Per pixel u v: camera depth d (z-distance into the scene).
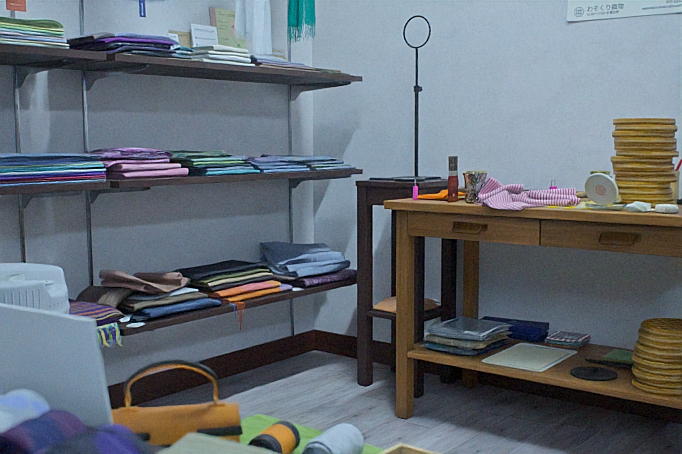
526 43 2.977
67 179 2.332
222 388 3.167
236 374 3.357
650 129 2.318
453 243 3.156
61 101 2.669
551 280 2.996
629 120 2.346
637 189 2.360
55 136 2.661
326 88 3.382
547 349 2.761
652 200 2.350
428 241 3.318
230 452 0.863
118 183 2.434
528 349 2.763
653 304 2.768
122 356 2.923
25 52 2.173
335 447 1.226
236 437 1.149
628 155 2.363
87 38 2.524
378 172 3.446
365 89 3.451
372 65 3.418
